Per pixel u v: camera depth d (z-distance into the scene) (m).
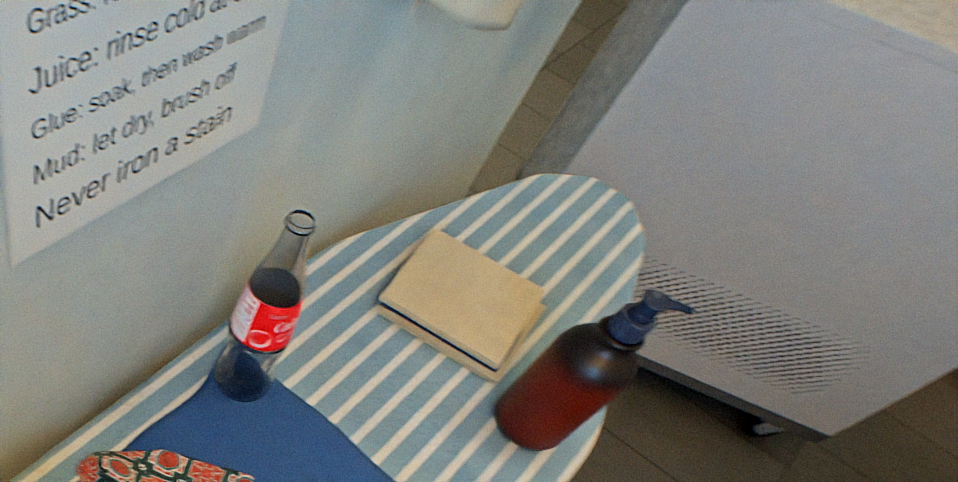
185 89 0.477
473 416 0.747
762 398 1.822
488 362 0.762
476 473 0.712
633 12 1.726
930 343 1.554
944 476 1.984
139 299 0.645
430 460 0.712
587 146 1.554
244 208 0.674
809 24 1.252
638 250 0.915
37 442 0.694
